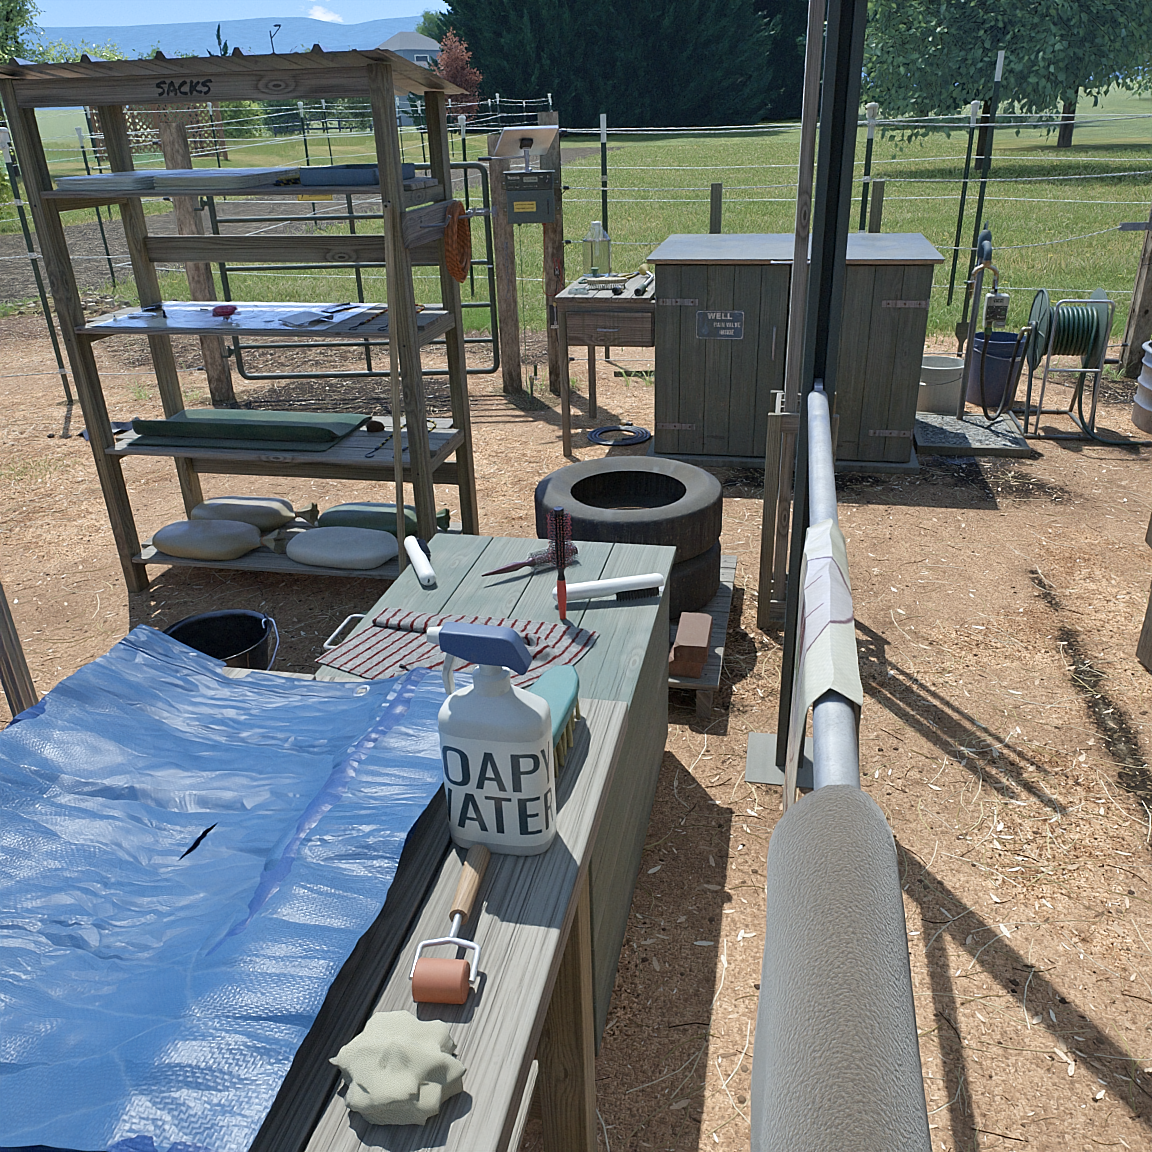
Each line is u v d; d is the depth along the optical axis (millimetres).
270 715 1186
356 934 828
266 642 2704
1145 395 4950
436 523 3260
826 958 668
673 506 2877
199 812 1022
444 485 4509
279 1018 746
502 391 6016
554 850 997
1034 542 3759
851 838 762
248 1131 673
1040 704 2748
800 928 715
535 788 952
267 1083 704
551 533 1972
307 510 3674
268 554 3497
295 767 1085
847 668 1029
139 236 3438
